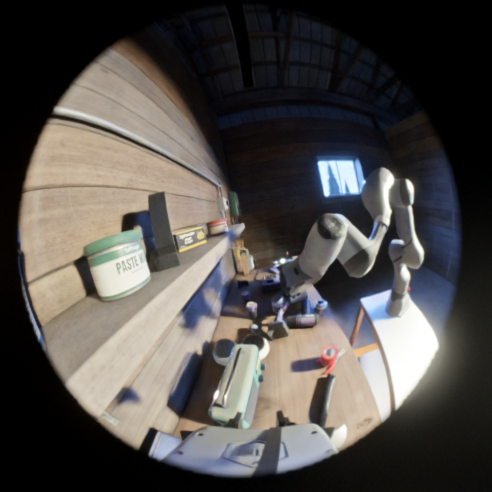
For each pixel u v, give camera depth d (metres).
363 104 1.289
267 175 1.971
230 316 0.753
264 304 0.801
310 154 1.815
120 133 0.213
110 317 0.085
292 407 0.199
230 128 2.052
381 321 0.392
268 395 0.268
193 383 0.340
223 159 1.783
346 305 1.477
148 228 0.362
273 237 2.120
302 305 0.622
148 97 0.301
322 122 1.651
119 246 0.133
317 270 0.313
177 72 0.477
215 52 0.917
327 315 0.546
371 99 1.050
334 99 1.460
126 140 0.254
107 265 0.118
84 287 0.133
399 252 0.364
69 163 0.089
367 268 0.236
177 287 0.170
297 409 0.186
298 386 0.270
